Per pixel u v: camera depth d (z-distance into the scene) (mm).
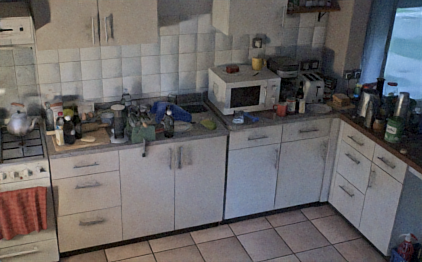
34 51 3471
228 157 3722
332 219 4190
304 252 3787
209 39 3908
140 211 3625
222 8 3625
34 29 3201
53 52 3520
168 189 3634
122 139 3345
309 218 4191
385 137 3502
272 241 3893
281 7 3659
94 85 3727
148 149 3437
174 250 3753
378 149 3556
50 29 3130
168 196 3659
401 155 3311
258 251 3778
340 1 4040
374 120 3753
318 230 4047
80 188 3330
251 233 3976
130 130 3498
